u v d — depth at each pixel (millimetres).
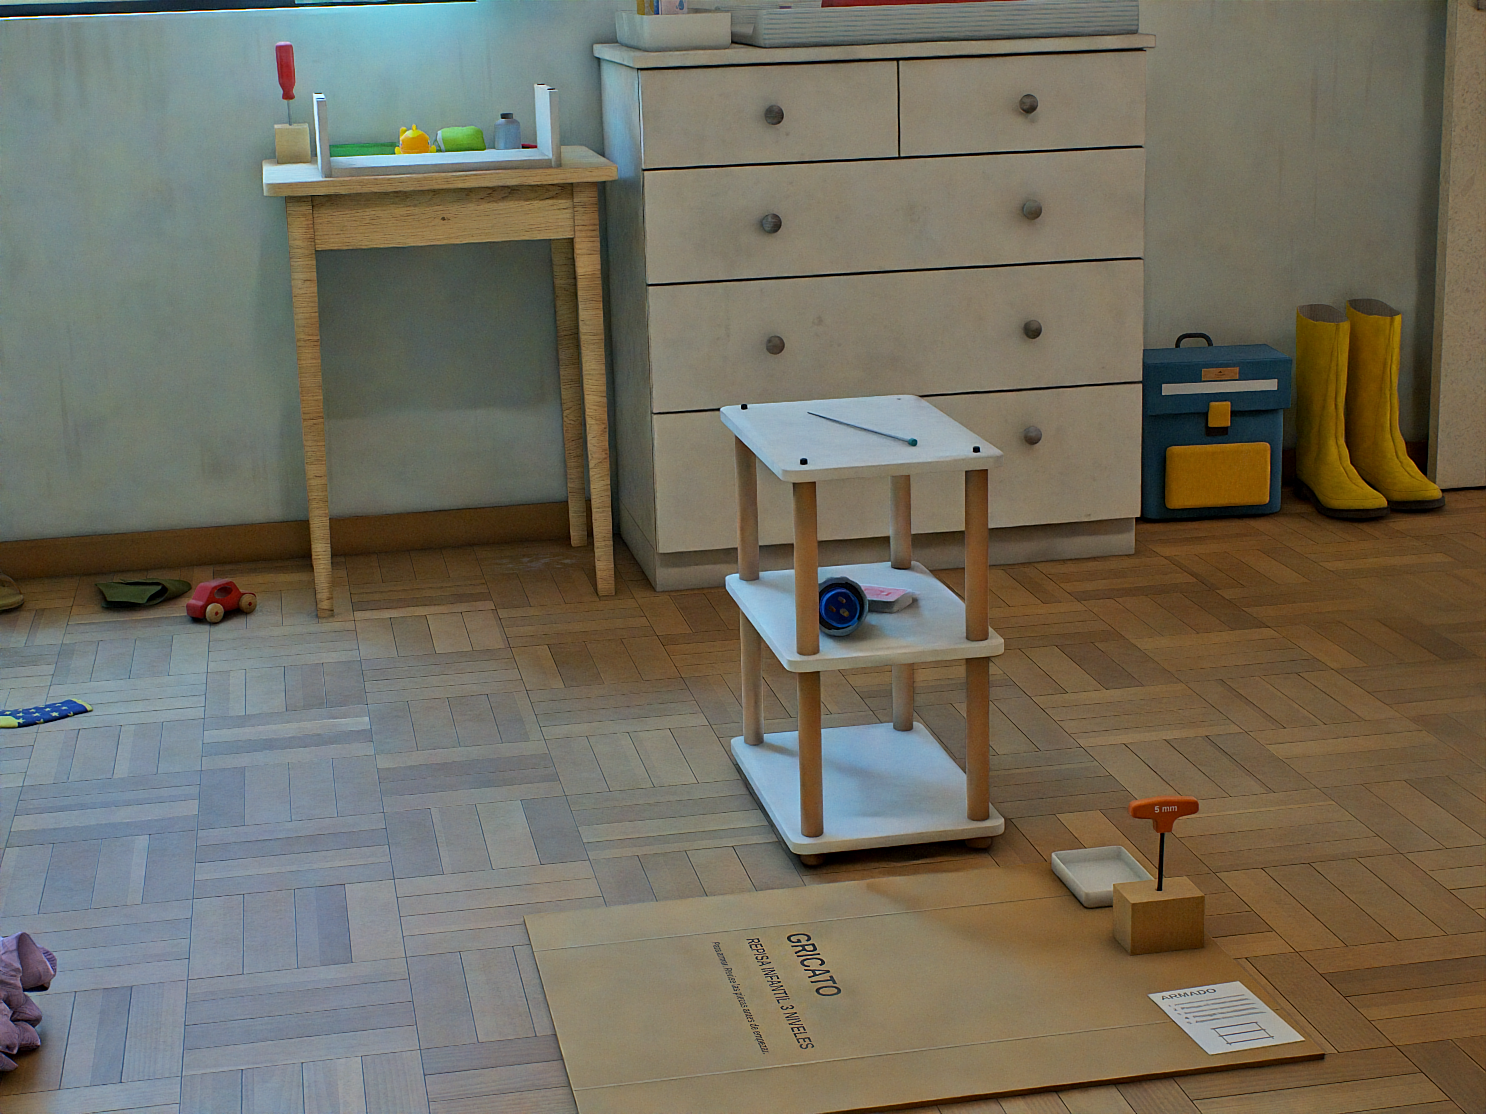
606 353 4541
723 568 4213
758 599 3123
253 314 4397
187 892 2915
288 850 3041
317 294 4411
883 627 2980
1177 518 4613
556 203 4017
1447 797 3105
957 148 4080
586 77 4410
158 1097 2393
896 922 2746
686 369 4081
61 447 4388
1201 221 4705
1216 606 4008
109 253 4323
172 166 4308
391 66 4339
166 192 4316
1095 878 2848
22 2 4263
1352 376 4737
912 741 3268
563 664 3794
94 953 2744
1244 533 4484
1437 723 3392
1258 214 4724
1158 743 3344
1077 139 4117
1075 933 2701
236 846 3061
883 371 4149
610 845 3026
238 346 4406
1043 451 4241
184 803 3222
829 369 4130
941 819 2977
